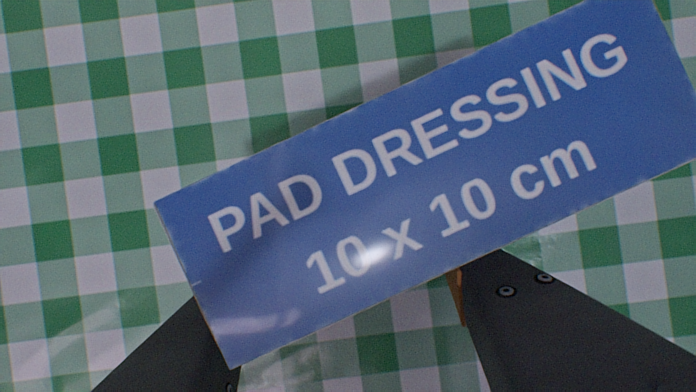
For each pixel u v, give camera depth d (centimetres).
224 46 25.2
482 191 11.7
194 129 25.3
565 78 11.6
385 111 11.7
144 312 25.4
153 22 25.3
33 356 25.5
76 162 25.4
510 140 11.6
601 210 24.9
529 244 25.0
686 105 11.6
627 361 10.0
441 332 25.1
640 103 11.6
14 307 25.5
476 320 12.9
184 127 25.3
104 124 25.4
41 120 25.4
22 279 25.5
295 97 25.2
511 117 11.7
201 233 11.8
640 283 24.9
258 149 25.2
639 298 24.9
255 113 25.2
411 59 25.1
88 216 25.4
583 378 9.8
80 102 25.4
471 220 11.7
